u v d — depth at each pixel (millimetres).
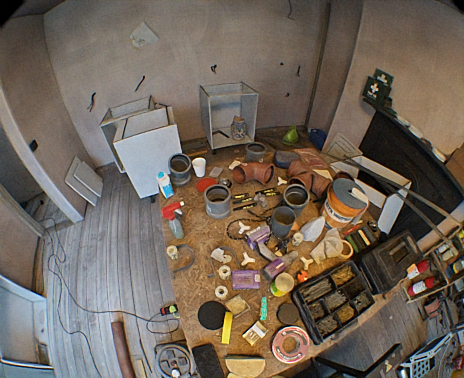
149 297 1387
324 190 1064
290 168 1050
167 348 1032
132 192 2053
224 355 591
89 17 656
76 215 1676
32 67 536
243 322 671
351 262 719
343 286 691
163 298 1395
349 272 696
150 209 1915
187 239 877
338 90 2031
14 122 571
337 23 1332
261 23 1449
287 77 2223
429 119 834
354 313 609
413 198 1246
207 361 553
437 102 679
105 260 1539
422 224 1157
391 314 1277
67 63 968
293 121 2969
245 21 1396
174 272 772
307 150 1347
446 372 626
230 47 1672
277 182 1118
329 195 828
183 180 1051
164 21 1143
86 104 1531
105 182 2163
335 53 1711
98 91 1492
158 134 1347
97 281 1407
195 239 879
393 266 586
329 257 830
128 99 1777
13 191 1595
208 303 709
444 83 515
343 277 693
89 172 1883
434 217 1018
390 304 1338
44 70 749
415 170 1150
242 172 1126
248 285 713
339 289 674
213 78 1979
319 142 2611
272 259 782
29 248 1318
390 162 1408
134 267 1530
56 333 1006
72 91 1288
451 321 992
